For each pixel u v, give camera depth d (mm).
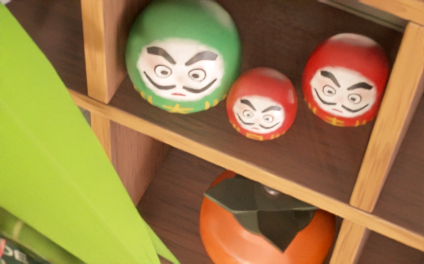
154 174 497
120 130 415
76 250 190
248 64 401
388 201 369
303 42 409
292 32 412
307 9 420
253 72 365
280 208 441
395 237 369
